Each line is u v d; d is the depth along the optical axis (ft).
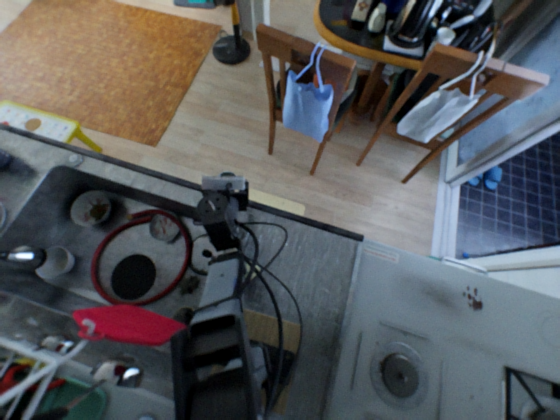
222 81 6.569
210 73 6.658
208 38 7.080
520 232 5.257
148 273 2.830
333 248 2.320
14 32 7.067
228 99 6.366
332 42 3.930
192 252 2.888
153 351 2.013
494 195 5.542
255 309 2.131
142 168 2.557
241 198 1.850
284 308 2.136
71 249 2.897
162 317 1.306
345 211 5.366
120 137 5.933
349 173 5.683
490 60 2.764
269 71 3.533
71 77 6.523
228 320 0.973
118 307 1.228
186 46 6.963
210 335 0.905
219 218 1.416
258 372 1.148
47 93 6.334
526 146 3.950
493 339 2.137
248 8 6.341
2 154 2.495
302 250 2.309
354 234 2.348
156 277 2.805
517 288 2.284
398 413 1.950
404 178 5.511
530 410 1.964
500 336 2.146
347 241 2.344
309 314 2.119
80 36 7.044
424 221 5.312
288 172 5.671
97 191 2.940
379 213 5.361
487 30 3.621
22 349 0.717
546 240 5.204
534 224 5.322
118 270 2.837
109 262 2.853
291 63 3.107
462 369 2.058
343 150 5.891
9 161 2.567
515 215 5.386
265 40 2.972
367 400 1.976
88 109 6.178
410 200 5.474
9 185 2.494
